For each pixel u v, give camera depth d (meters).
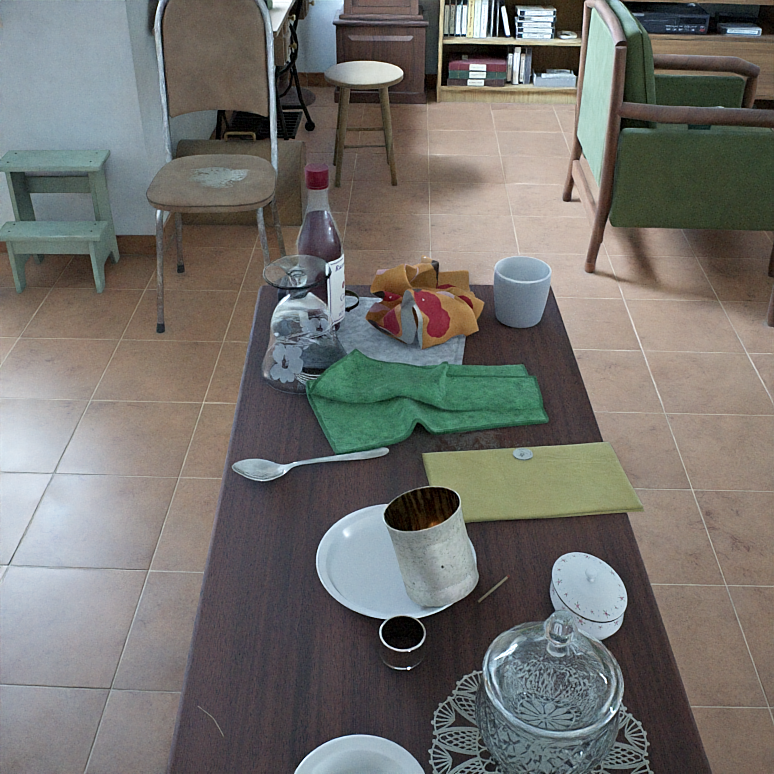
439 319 1.331
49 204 3.371
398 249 3.516
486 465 1.142
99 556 2.189
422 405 1.239
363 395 1.236
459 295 1.406
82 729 1.802
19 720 1.817
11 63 3.081
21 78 3.109
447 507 0.965
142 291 3.242
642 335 3.019
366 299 1.475
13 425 2.605
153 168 3.353
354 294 1.483
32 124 3.200
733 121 3.023
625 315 3.123
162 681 1.899
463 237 3.604
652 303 3.192
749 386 2.783
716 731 1.805
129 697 1.865
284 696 0.867
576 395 1.270
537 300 1.382
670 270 3.392
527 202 3.882
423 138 4.500
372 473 1.133
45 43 3.041
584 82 3.537
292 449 1.170
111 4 2.965
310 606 0.958
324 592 0.974
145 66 3.213
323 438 1.189
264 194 2.814
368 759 0.797
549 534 1.047
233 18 2.898
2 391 2.741
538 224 3.706
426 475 1.130
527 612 0.953
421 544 0.905
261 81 2.984
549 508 1.077
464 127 4.633
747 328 3.060
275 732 0.835
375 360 1.323
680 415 2.662
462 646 0.917
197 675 0.886
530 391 1.253
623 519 1.068
